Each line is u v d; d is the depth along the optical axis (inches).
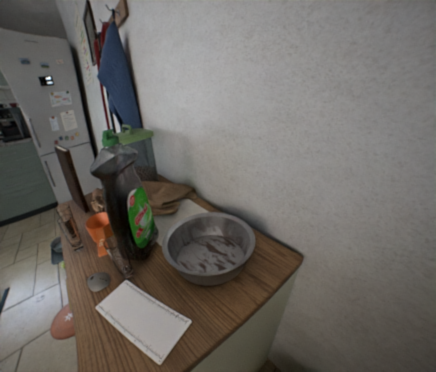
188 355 9.11
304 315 18.33
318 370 19.26
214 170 22.24
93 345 9.46
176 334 10.17
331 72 9.99
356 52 8.59
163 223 20.58
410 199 8.83
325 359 17.77
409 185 8.70
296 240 16.46
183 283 13.82
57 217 76.89
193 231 17.77
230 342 11.67
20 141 65.54
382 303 11.54
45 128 68.93
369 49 8.14
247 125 16.57
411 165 8.39
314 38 9.87
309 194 14.17
